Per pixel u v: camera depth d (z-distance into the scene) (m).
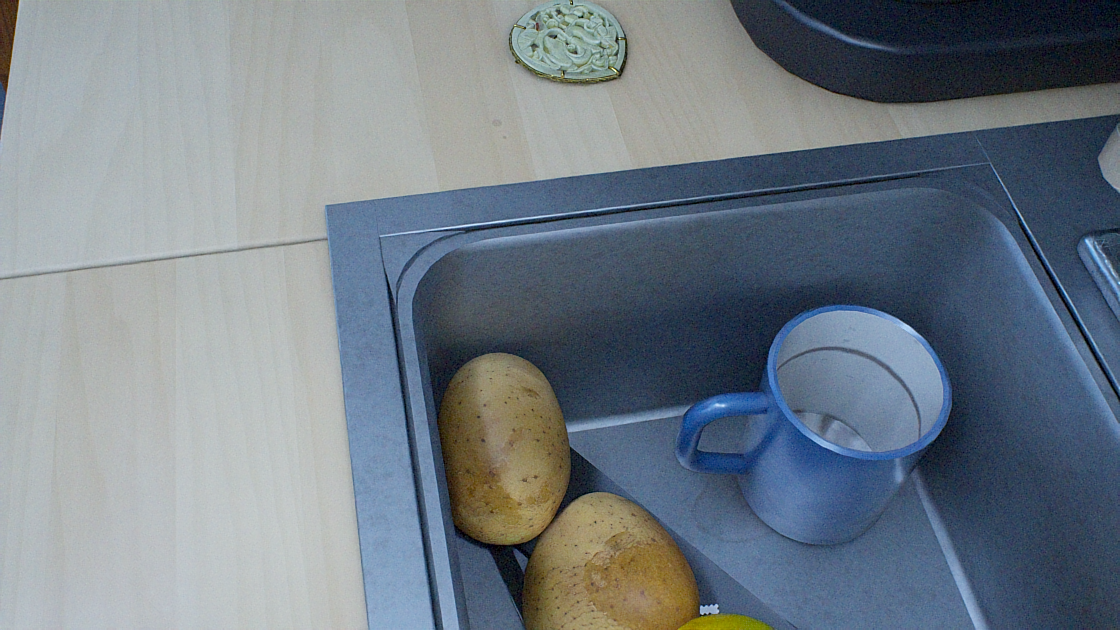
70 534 0.368
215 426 0.395
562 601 0.453
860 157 0.486
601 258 0.469
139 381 0.405
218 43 0.514
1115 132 0.222
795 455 0.485
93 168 0.465
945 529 0.547
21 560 0.362
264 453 0.390
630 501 0.490
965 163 0.487
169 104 0.489
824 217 0.477
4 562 0.361
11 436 0.389
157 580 0.361
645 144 0.488
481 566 0.527
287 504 0.379
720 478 0.561
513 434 0.461
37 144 0.472
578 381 0.546
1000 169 0.486
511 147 0.483
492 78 0.509
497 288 0.472
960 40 0.488
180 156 0.471
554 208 0.460
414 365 0.412
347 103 0.495
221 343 0.416
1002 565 0.501
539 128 0.491
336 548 0.370
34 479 0.380
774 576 0.531
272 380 0.408
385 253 0.442
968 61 0.492
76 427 0.392
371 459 0.387
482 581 0.523
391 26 0.527
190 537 0.370
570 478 0.529
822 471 0.481
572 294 0.486
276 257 0.442
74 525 0.370
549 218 0.458
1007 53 0.493
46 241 0.441
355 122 0.488
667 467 0.564
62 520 0.371
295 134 0.482
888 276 0.525
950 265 0.506
